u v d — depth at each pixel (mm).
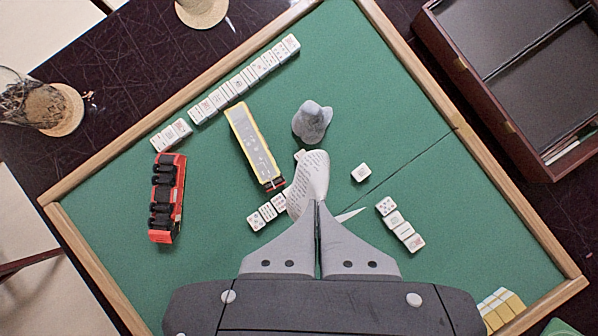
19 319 1075
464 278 452
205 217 463
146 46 480
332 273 129
